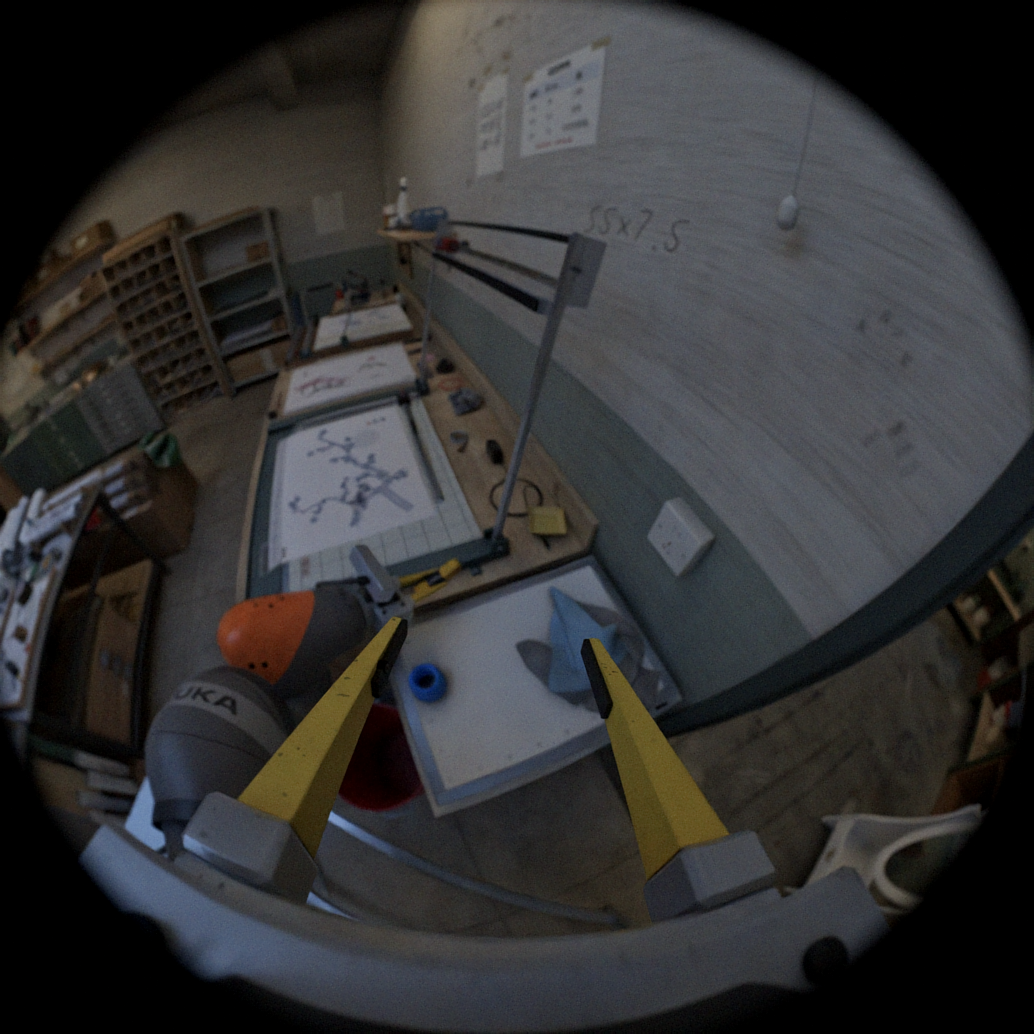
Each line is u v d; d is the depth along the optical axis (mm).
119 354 1786
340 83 1227
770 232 214
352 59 924
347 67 1026
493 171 612
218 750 172
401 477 886
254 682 253
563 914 688
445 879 757
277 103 1066
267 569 691
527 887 834
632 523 629
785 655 358
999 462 95
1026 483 71
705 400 391
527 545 794
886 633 271
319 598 422
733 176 208
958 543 138
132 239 1132
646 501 572
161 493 1433
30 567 582
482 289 941
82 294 1187
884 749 1007
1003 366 70
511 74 358
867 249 139
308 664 378
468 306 1105
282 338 2898
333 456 934
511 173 556
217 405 2733
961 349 101
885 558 218
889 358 167
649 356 455
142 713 973
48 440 1519
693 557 458
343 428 1025
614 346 517
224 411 2661
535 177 496
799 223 182
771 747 1140
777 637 368
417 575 576
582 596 661
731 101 143
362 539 751
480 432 1064
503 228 525
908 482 183
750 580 399
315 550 722
